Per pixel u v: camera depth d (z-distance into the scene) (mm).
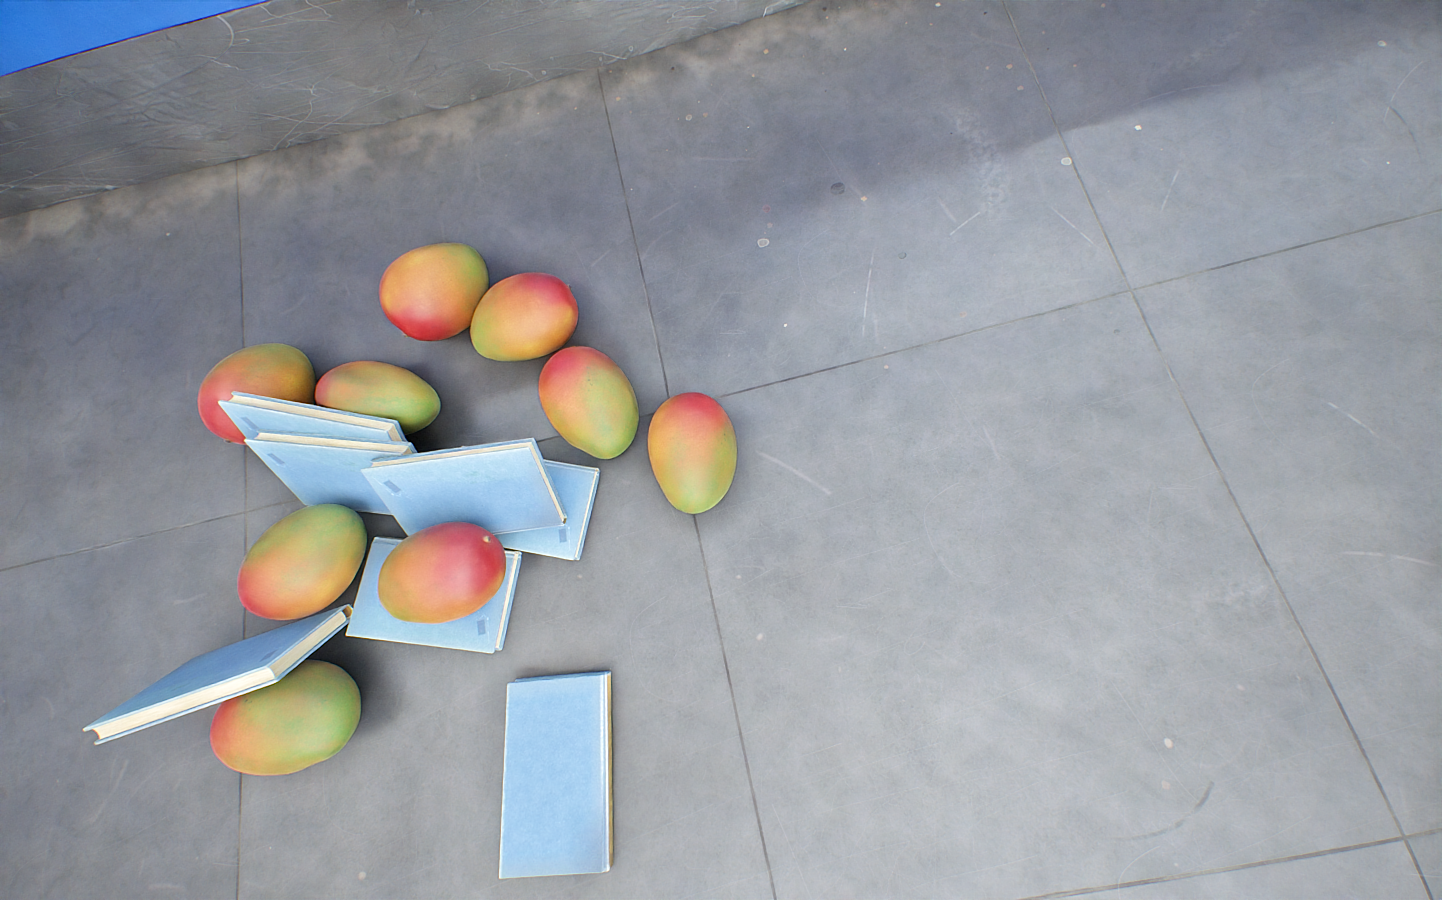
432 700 603
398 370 614
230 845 593
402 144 789
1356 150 631
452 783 581
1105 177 658
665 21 745
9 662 668
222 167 812
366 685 615
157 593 669
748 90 746
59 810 621
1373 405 568
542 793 549
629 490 634
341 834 582
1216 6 692
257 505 682
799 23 761
